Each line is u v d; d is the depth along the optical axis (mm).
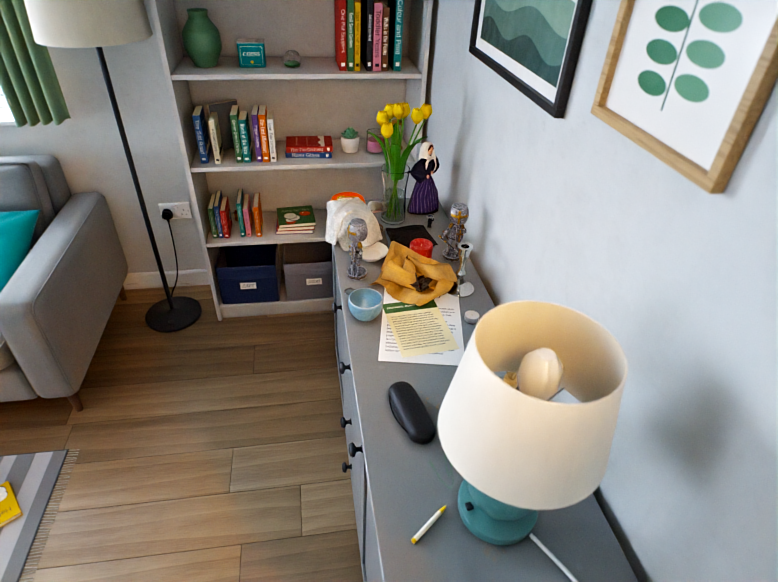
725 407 650
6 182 1969
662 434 776
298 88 2164
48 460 1836
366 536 1342
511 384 1034
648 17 729
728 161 600
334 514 1725
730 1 588
